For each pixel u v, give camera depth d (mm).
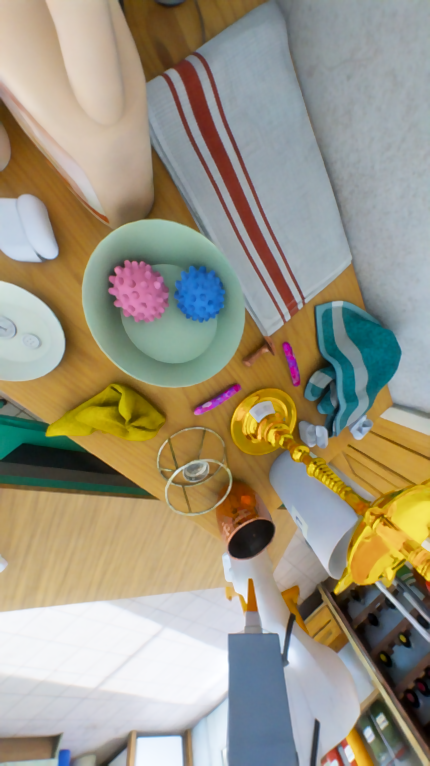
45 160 185
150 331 250
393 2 161
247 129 221
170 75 182
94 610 1104
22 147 179
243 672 183
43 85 101
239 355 303
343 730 377
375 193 248
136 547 564
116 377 258
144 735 1651
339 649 1708
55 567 503
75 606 1056
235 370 308
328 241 287
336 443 436
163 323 252
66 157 129
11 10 88
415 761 1261
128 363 221
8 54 94
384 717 1276
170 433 304
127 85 113
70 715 1291
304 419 385
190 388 294
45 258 203
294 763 146
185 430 307
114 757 1603
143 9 178
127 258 205
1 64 96
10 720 1142
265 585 575
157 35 185
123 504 512
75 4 74
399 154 212
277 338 315
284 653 470
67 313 223
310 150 246
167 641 1388
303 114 234
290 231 268
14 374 211
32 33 93
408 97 185
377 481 901
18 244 181
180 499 346
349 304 335
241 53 196
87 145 118
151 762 1522
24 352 218
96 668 1242
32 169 184
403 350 360
